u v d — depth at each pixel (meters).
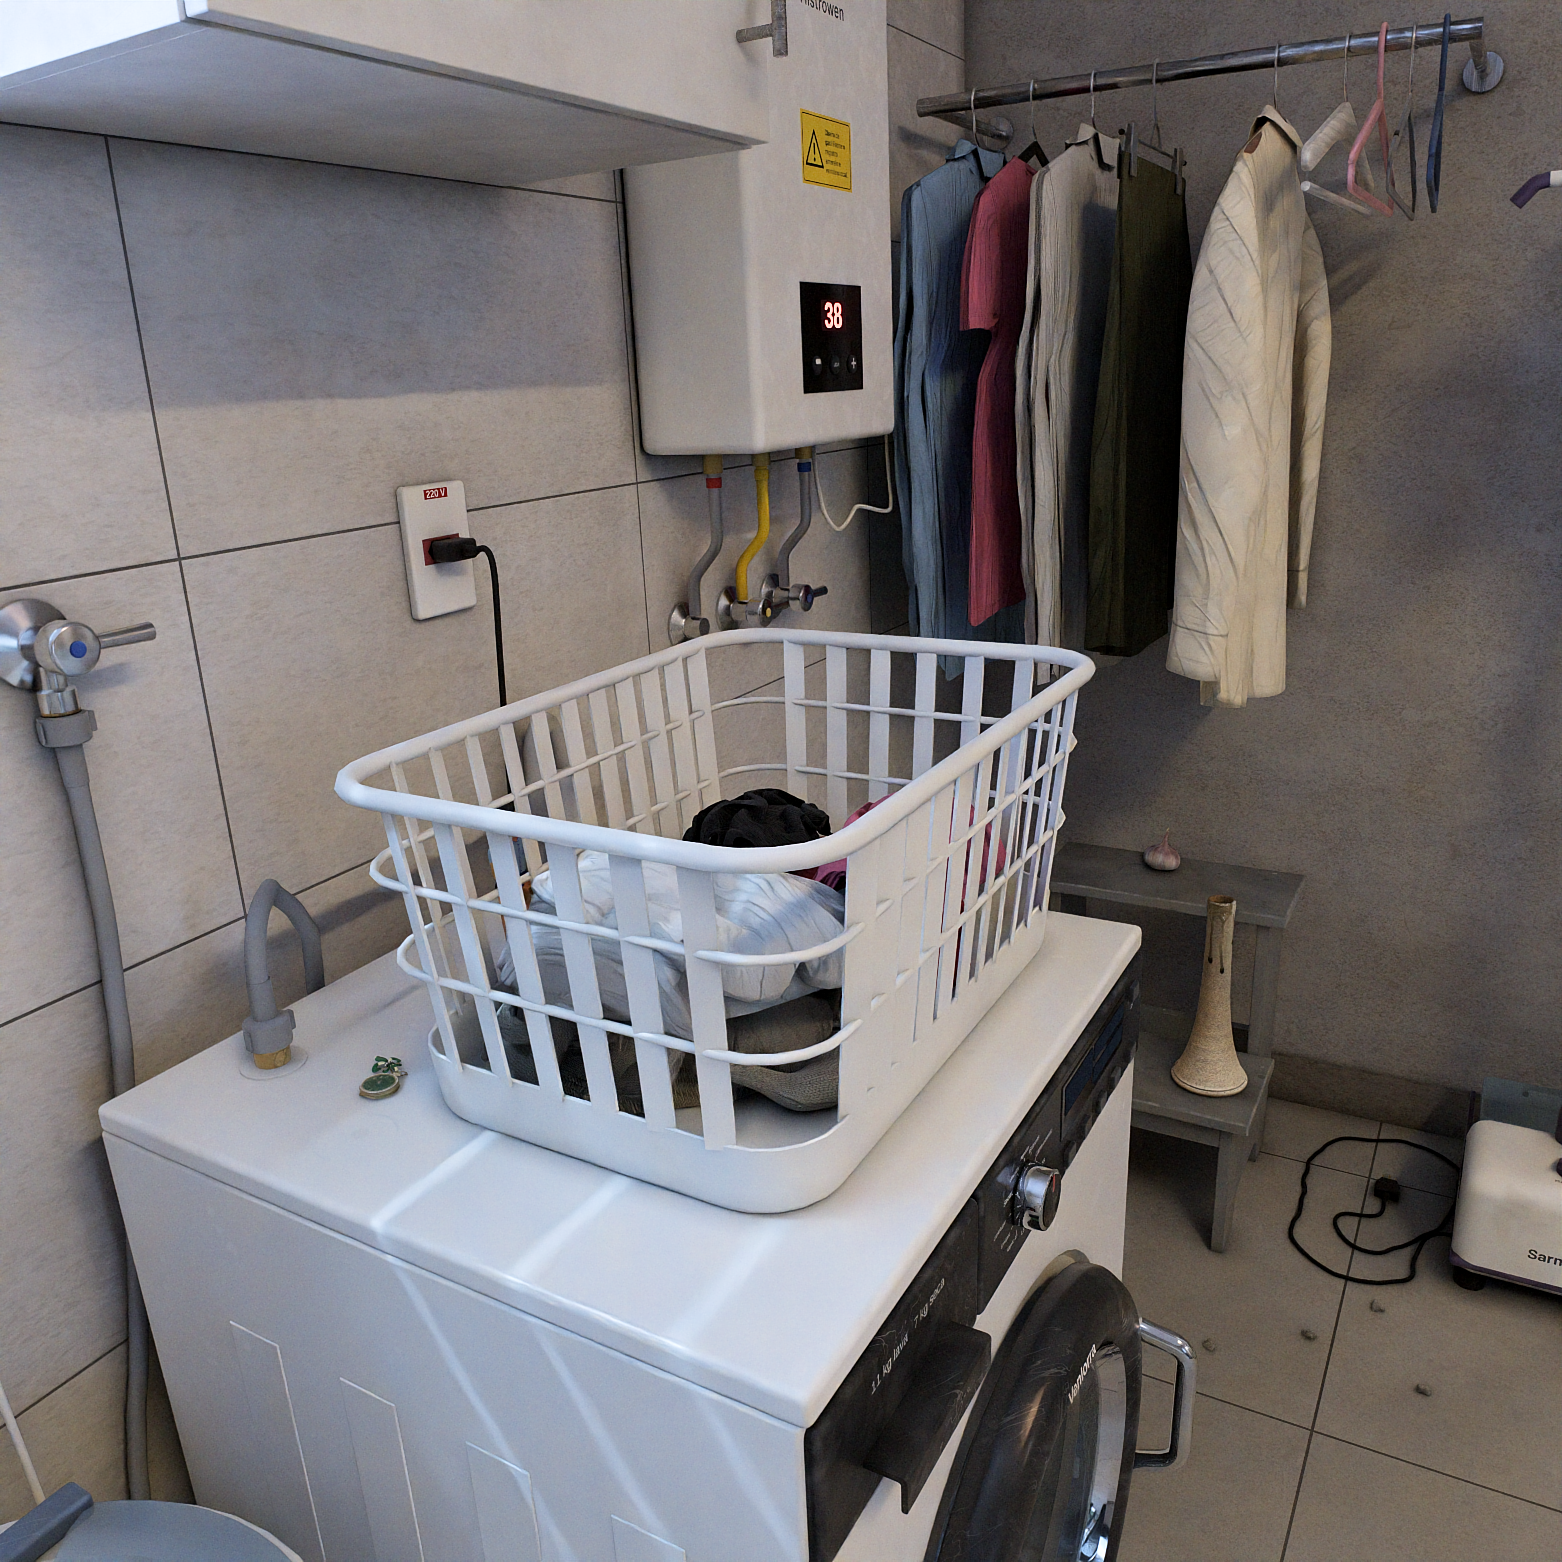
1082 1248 1.046
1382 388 1.922
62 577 0.894
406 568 1.172
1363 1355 1.720
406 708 1.195
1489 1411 1.615
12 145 0.827
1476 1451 1.556
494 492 1.262
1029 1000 0.967
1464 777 2.022
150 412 0.937
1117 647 1.785
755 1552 0.652
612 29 0.880
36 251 0.850
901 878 0.718
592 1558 0.729
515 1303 0.694
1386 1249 1.914
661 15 0.925
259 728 1.055
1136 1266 1.918
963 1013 0.893
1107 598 1.721
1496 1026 2.106
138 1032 0.989
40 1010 0.918
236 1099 0.881
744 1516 0.648
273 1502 0.917
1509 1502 1.483
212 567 0.998
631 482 1.452
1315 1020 2.262
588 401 1.369
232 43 0.674
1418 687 2.019
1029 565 1.747
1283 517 1.753
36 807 0.898
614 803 1.037
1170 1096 1.908
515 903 0.725
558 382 1.324
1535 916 2.027
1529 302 1.795
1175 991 2.383
